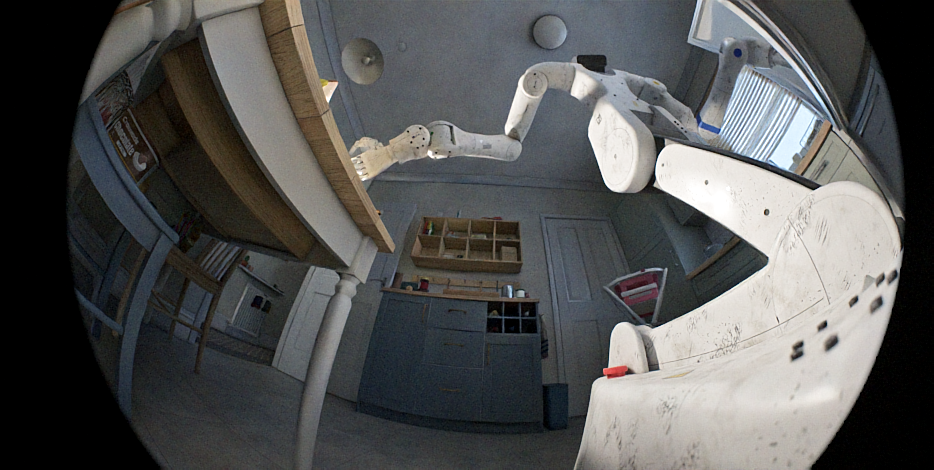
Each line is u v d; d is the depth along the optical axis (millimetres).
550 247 2229
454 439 751
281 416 423
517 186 2890
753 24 103
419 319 1337
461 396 1009
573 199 2746
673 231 1536
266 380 724
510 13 1476
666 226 1575
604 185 2879
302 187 345
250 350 1192
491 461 521
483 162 2736
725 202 181
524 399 1004
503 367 1143
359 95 2065
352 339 1387
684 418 53
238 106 183
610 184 436
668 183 292
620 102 432
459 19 1530
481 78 1947
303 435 222
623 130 375
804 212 65
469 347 1220
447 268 2009
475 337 1266
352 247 528
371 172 561
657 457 54
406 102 2150
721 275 938
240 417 243
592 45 1604
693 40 640
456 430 888
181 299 407
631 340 273
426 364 1131
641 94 635
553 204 2672
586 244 2257
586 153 2528
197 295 584
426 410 936
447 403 976
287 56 221
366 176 563
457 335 1270
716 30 497
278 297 2192
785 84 254
